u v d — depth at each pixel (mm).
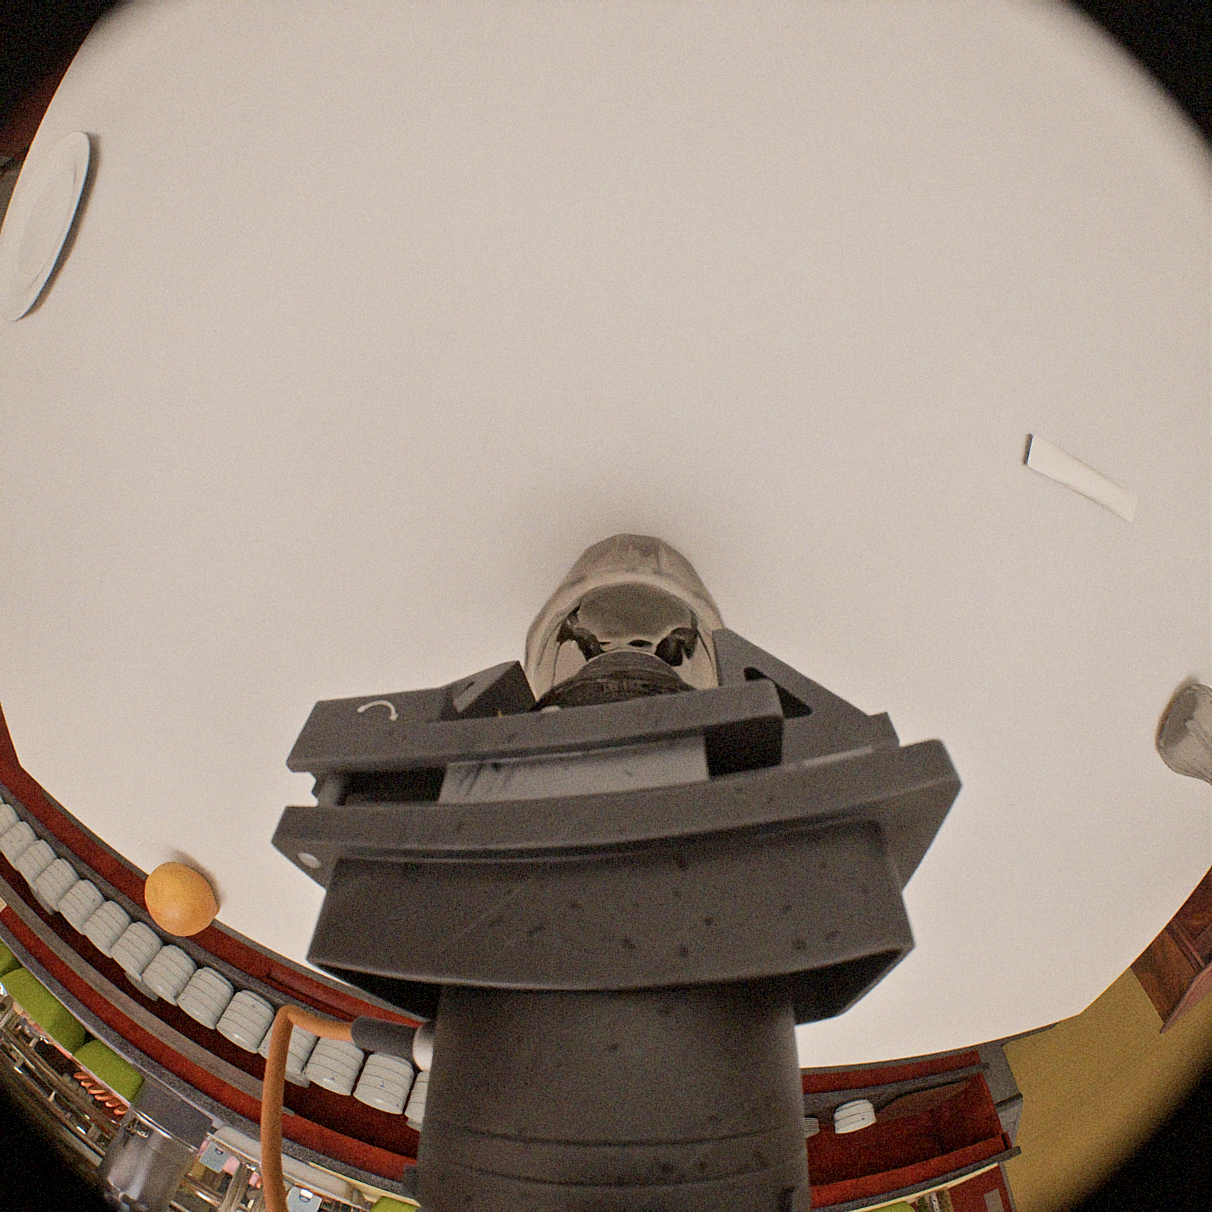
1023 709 237
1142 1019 842
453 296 198
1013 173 144
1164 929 441
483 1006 52
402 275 195
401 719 87
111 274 191
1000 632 224
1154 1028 743
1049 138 127
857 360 193
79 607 270
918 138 149
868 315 186
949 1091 976
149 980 823
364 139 170
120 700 293
